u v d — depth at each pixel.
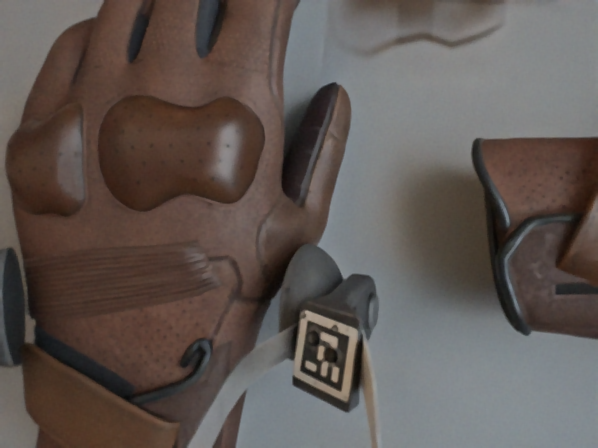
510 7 0.193
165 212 0.127
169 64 0.131
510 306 0.136
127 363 0.131
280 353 0.109
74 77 0.148
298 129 0.174
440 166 0.184
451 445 0.168
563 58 0.187
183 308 0.130
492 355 0.171
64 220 0.131
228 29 0.136
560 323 0.135
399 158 0.186
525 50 0.189
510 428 0.167
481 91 0.188
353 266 0.181
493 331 0.173
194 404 0.131
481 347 0.172
